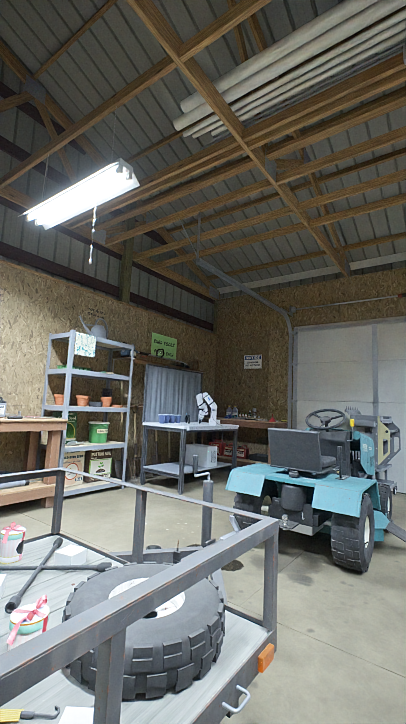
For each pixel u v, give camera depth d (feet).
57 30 12.100
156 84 12.929
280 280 21.103
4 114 12.788
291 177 10.739
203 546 5.677
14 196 12.723
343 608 6.163
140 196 12.072
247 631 3.207
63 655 1.523
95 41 12.129
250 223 13.582
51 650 1.481
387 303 17.058
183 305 20.842
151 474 17.193
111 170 8.006
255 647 2.998
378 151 13.268
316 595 6.556
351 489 7.358
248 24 10.760
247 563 7.772
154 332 18.091
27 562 4.376
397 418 15.982
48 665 1.468
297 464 8.349
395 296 16.635
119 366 16.136
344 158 9.834
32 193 13.533
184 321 20.869
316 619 5.798
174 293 20.206
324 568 7.707
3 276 12.112
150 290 18.613
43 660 1.451
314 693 4.275
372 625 5.709
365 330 17.257
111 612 1.741
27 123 13.473
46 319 13.330
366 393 16.874
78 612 2.777
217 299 23.406
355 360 17.362
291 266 20.145
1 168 12.630
